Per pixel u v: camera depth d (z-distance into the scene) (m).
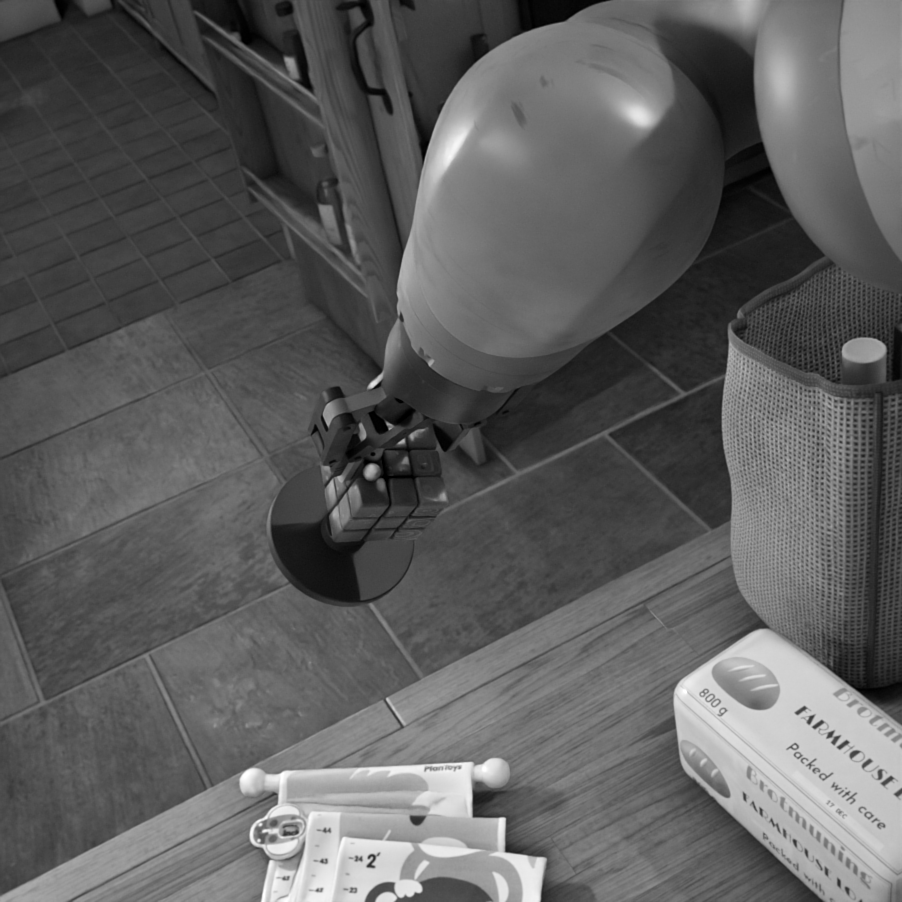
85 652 2.690
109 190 4.260
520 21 3.426
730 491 2.717
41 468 3.190
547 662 1.258
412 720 1.234
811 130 0.450
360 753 1.215
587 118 0.529
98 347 3.558
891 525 1.033
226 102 3.103
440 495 0.860
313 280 3.427
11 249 4.078
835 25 0.443
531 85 0.535
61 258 3.971
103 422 3.290
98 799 2.400
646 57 0.571
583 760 1.167
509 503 2.806
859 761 0.983
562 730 1.195
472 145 0.545
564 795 1.143
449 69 3.404
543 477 2.850
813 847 0.980
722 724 1.034
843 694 1.031
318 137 2.873
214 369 3.388
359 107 2.511
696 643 1.244
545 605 2.568
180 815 1.198
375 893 1.087
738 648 1.084
